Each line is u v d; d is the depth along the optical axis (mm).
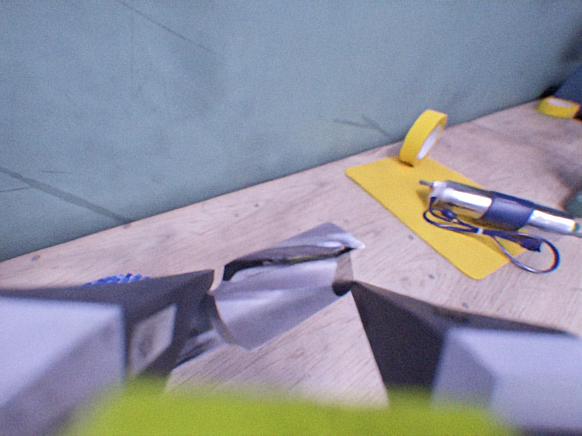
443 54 483
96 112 246
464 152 579
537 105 933
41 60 203
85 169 274
